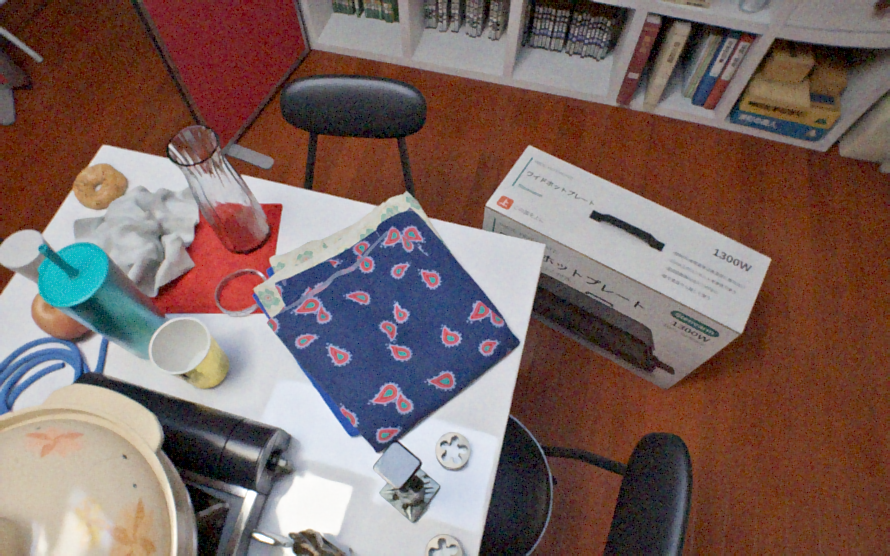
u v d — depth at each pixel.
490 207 1.218
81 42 2.091
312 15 1.923
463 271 0.776
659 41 1.812
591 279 1.220
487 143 1.829
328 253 0.819
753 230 1.665
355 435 0.699
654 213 1.205
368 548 0.647
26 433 0.507
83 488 0.472
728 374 1.461
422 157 1.806
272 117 1.890
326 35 2.025
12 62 1.903
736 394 1.436
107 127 1.885
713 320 1.095
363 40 2.010
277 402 0.727
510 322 0.776
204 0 1.446
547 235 1.182
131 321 0.656
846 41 1.478
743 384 1.448
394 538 0.652
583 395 1.440
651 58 1.903
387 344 0.733
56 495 0.465
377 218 0.833
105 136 1.866
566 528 1.296
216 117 1.685
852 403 1.419
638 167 1.777
